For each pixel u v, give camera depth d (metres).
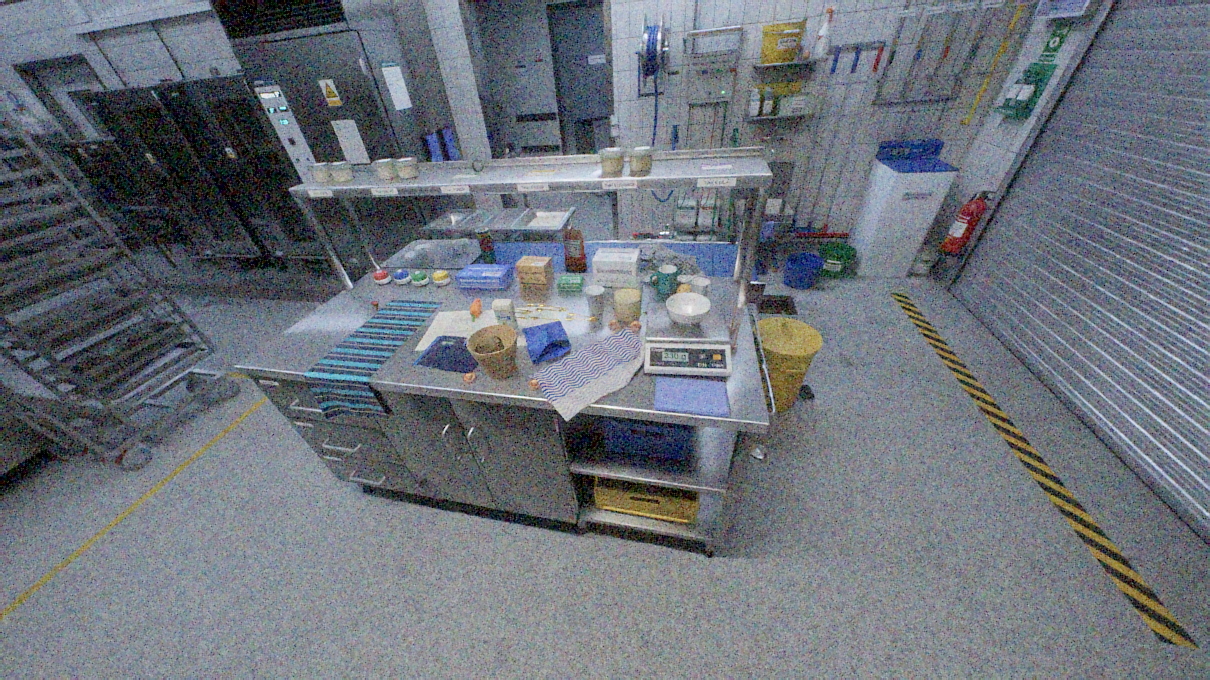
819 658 1.270
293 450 2.199
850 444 1.914
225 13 2.621
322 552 1.704
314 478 2.030
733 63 2.802
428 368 1.246
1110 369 1.797
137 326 2.351
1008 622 1.303
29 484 2.165
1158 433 1.603
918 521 1.591
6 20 3.967
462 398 1.165
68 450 2.105
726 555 1.550
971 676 1.204
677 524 1.478
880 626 1.324
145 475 2.145
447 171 1.479
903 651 1.266
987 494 1.656
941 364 2.302
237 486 2.031
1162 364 1.607
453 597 1.513
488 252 1.909
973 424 1.945
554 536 1.673
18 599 1.652
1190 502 1.489
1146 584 1.353
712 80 2.891
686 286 1.424
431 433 1.350
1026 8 2.400
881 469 1.792
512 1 5.935
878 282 3.097
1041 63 2.324
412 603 1.509
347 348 1.378
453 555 1.644
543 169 1.365
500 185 1.280
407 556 1.658
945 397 2.099
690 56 2.832
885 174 2.853
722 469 1.278
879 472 1.781
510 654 1.351
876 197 2.963
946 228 3.070
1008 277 2.395
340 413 1.376
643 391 1.077
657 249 1.912
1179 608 1.292
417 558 1.647
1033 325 2.202
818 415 2.076
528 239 2.218
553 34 6.108
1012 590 1.374
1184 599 1.310
